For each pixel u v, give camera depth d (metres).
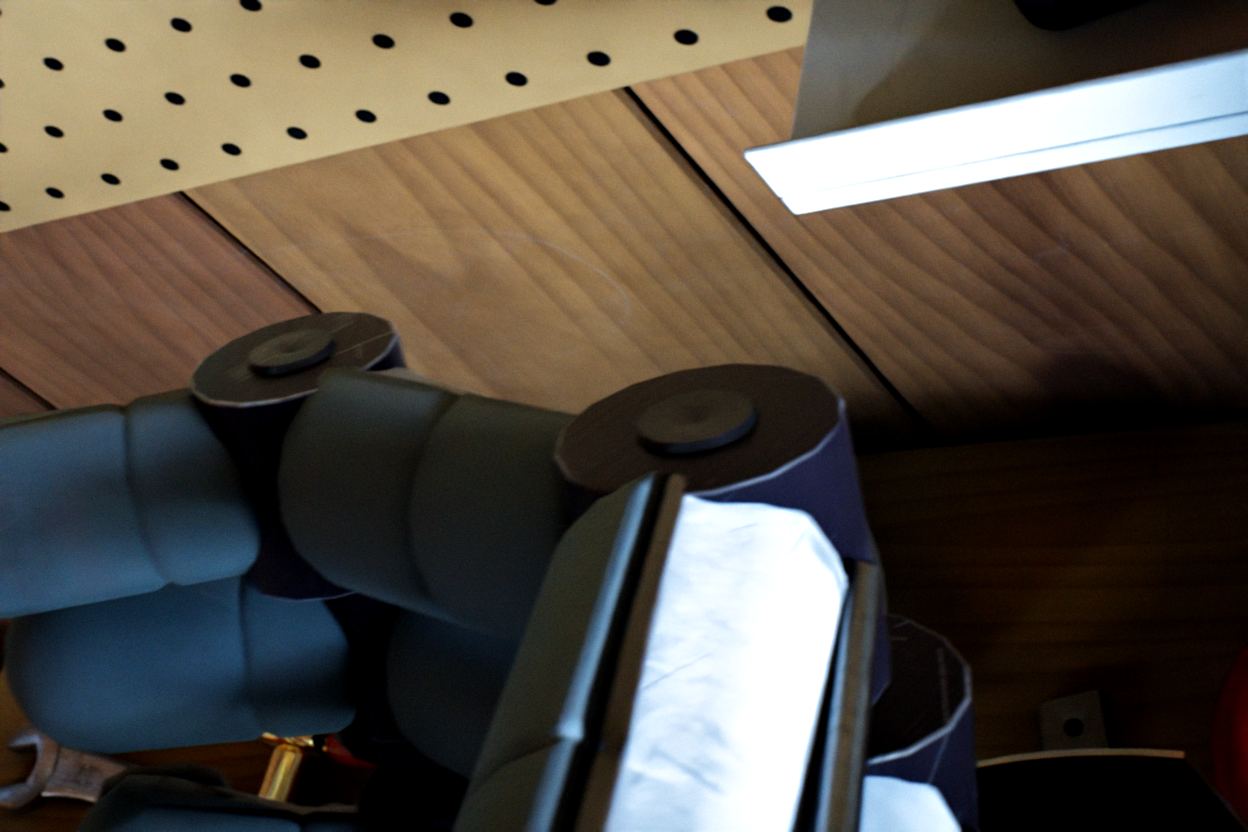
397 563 0.117
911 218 0.583
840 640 0.096
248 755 0.798
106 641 0.140
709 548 0.095
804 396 0.106
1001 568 0.643
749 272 0.628
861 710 0.091
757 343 0.662
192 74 0.565
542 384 0.722
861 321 0.636
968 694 0.113
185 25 0.546
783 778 0.085
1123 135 0.338
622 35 0.503
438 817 0.139
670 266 0.636
